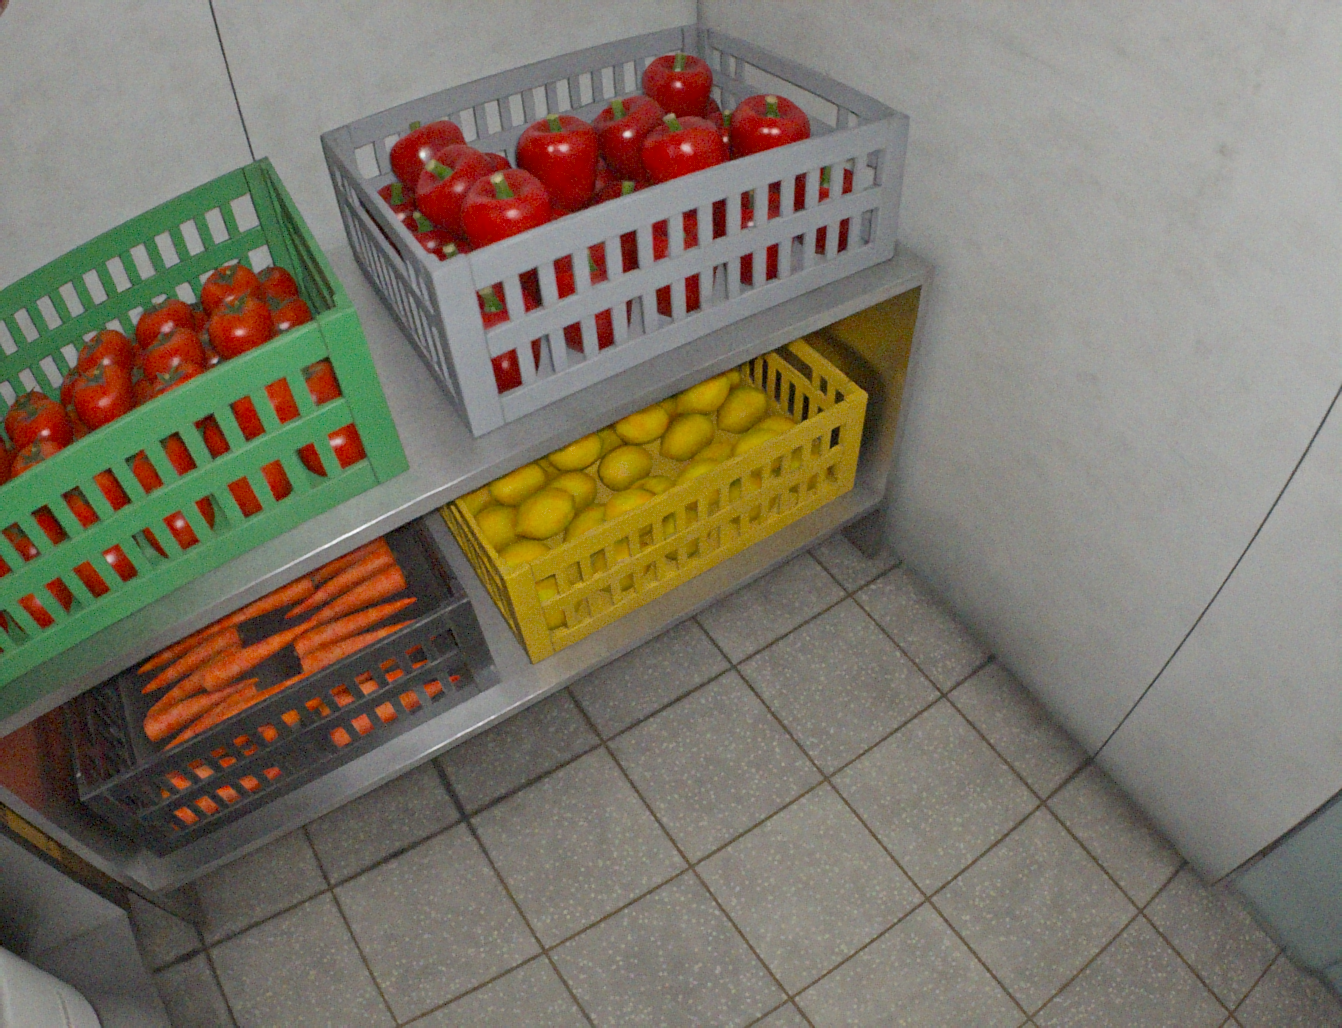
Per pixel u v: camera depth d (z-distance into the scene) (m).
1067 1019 0.806
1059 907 0.900
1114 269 0.698
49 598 0.561
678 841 0.994
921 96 0.797
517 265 0.641
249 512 0.655
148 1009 0.709
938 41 0.737
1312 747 0.679
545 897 0.951
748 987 0.872
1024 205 0.756
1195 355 0.659
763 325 0.817
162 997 0.833
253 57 0.763
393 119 0.836
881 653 1.152
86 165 0.720
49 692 0.570
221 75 0.755
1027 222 0.764
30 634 0.566
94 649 0.598
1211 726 0.808
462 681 0.985
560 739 1.087
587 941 0.914
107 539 0.567
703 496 0.980
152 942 0.881
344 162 0.747
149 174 0.775
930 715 1.086
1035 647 1.049
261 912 0.924
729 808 1.020
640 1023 0.848
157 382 0.668
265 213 0.816
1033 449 0.905
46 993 0.613
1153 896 0.891
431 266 0.610
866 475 1.160
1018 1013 0.820
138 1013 0.704
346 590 1.063
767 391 1.234
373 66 0.854
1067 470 0.871
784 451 1.010
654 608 1.051
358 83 0.858
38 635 0.572
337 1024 0.836
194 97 0.752
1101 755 1.006
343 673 0.822
